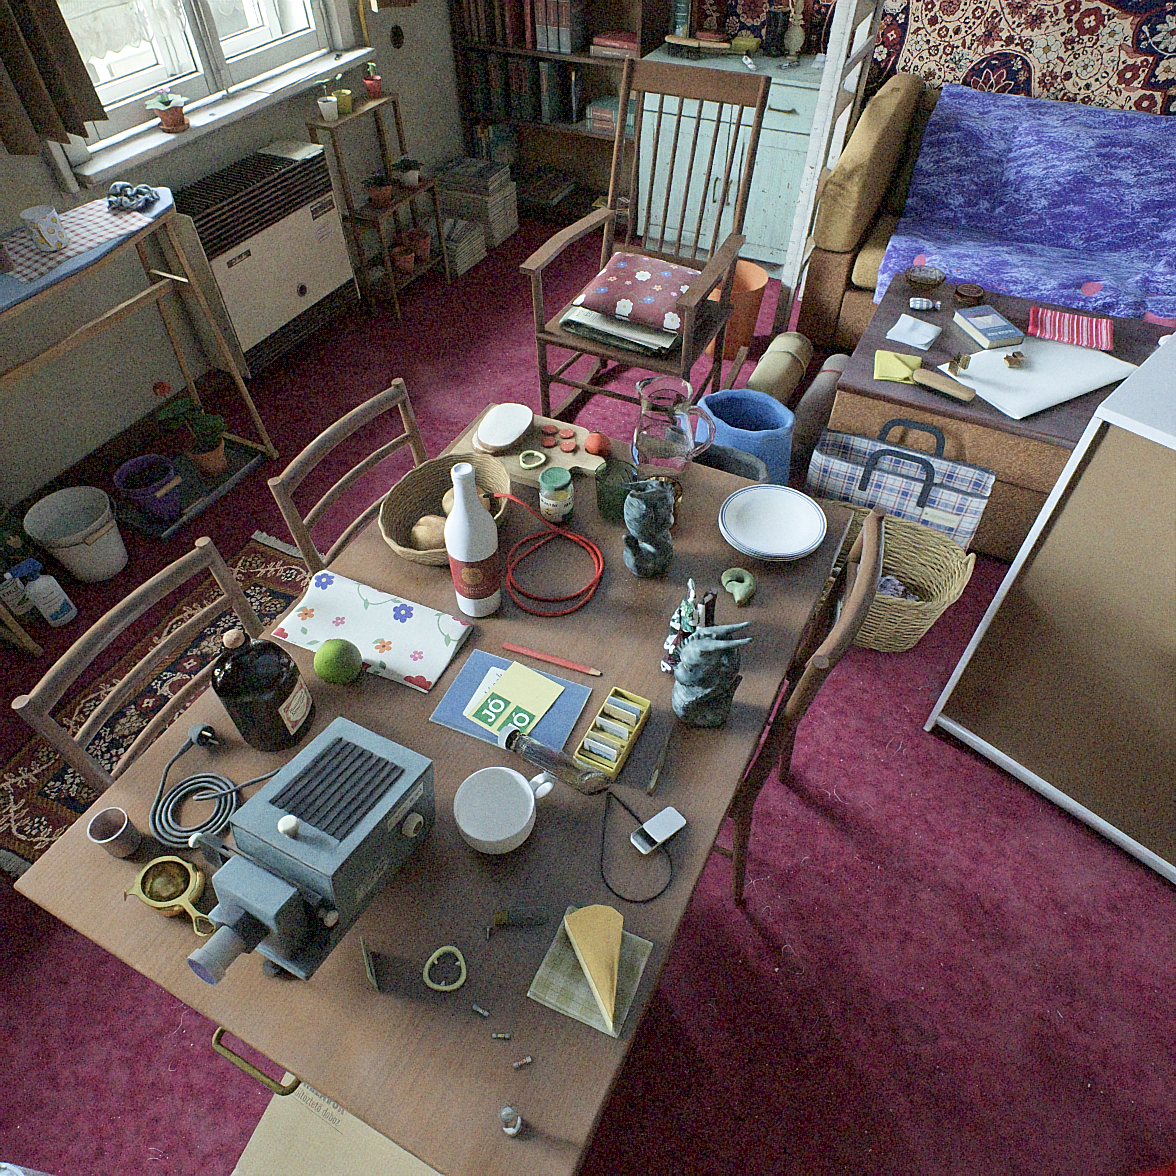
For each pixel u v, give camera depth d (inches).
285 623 52.69
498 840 39.77
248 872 35.04
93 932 39.77
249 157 112.11
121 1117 60.07
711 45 124.59
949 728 80.48
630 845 42.31
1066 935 67.67
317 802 37.28
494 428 63.68
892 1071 61.23
